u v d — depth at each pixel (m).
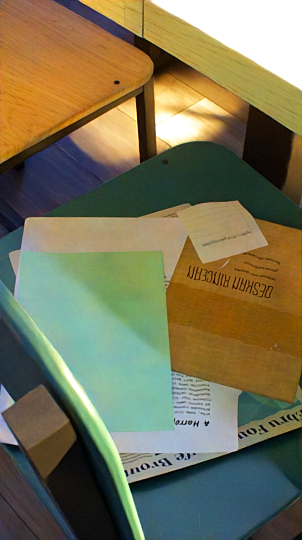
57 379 0.279
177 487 0.620
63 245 0.791
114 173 1.524
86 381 0.683
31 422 0.270
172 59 1.774
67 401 0.279
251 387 0.679
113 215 0.821
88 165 1.539
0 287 0.299
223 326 0.721
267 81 0.515
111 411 0.665
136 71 0.995
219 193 0.845
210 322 0.724
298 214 0.826
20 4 1.110
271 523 1.057
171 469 0.617
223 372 0.688
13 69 0.997
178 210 0.826
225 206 0.823
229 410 0.666
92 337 0.715
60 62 1.008
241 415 0.664
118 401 0.671
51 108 0.941
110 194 0.842
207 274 0.762
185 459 0.629
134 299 0.744
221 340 0.711
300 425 0.650
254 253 0.780
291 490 0.618
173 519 0.602
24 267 0.767
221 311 0.732
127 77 0.986
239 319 0.727
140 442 0.645
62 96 0.958
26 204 1.464
